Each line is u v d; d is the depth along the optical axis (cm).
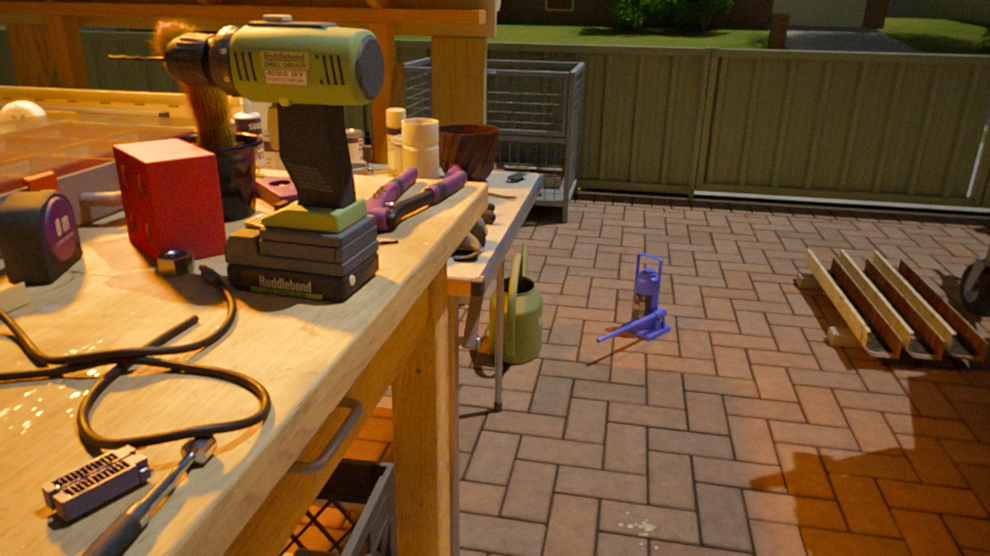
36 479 38.1
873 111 403.0
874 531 162.6
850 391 221.8
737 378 228.9
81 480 35.7
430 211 87.9
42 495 36.9
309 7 239.4
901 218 406.0
